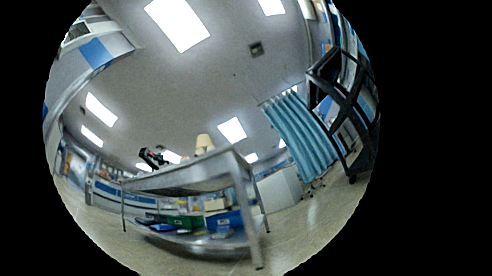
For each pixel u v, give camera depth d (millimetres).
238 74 2098
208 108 2632
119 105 1990
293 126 1482
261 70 2078
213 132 3342
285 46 1633
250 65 1971
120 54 858
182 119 2735
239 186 468
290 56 1816
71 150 2238
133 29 999
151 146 3357
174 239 369
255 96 2597
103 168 3143
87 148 2610
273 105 1975
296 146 1289
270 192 1483
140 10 767
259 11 1089
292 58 1853
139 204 2236
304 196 1075
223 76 2088
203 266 176
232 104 2669
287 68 2066
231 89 2347
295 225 391
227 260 240
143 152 900
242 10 1105
